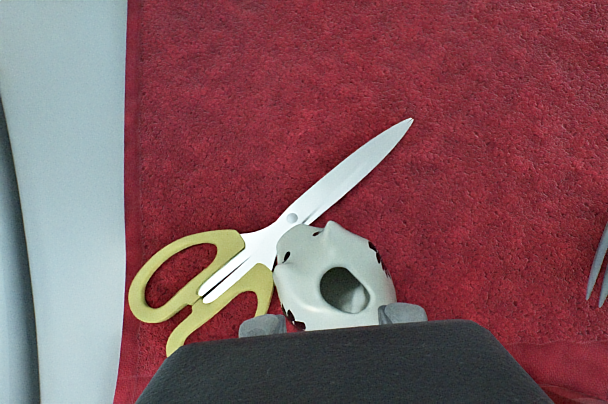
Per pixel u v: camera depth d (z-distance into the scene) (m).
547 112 0.217
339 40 0.234
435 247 0.200
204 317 0.189
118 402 0.187
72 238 0.213
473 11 0.236
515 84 0.223
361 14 0.238
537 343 0.187
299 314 0.157
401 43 0.232
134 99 0.229
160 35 0.239
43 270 0.210
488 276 0.196
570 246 0.198
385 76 0.227
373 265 0.161
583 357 0.185
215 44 0.237
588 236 0.199
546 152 0.211
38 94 0.236
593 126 0.214
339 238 0.158
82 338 0.199
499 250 0.199
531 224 0.202
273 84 0.228
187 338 0.192
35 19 0.249
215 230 0.200
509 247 0.199
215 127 0.222
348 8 0.239
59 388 0.194
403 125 0.214
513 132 0.215
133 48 0.237
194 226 0.207
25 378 0.208
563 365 0.184
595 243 0.198
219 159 0.217
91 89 0.236
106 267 0.208
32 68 0.240
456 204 0.206
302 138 0.219
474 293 0.194
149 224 0.209
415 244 0.201
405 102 0.222
